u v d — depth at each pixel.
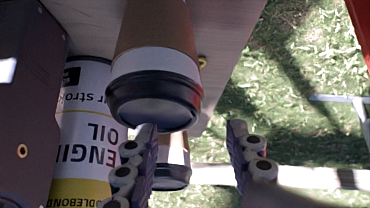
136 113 0.211
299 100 1.609
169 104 0.199
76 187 0.259
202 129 0.480
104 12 0.274
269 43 1.226
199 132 0.489
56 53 0.272
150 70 0.188
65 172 0.263
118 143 0.300
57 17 0.279
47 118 0.249
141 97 0.188
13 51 0.229
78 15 0.277
